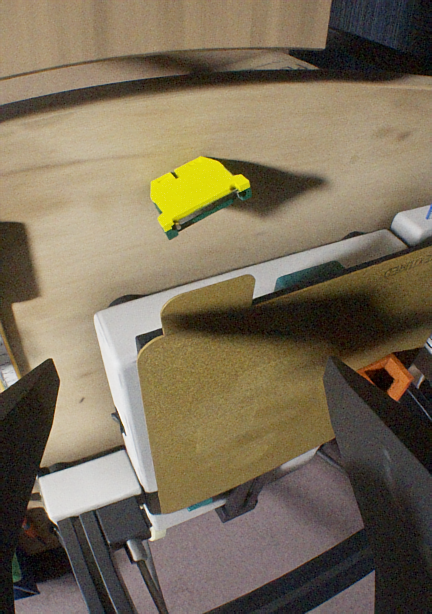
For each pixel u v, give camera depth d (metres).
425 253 0.211
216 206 0.210
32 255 0.224
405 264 0.208
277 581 0.292
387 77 0.263
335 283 0.188
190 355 0.175
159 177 0.227
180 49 0.144
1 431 0.084
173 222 0.205
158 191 0.219
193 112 0.207
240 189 0.206
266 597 0.282
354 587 0.567
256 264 0.288
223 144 0.229
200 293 0.151
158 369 0.172
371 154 0.286
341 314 0.212
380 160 0.295
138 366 0.165
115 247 0.247
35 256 0.225
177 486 0.287
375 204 0.330
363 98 0.246
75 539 0.334
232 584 0.577
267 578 0.585
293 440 0.329
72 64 0.131
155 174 0.224
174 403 0.198
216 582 0.579
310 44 0.163
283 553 0.616
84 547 0.334
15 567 0.336
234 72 0.229
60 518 0.344
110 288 0.268
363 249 0.306
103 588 0.308
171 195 0.214
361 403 0.094
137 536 0.351
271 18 0.148
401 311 0.249
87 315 0.275
